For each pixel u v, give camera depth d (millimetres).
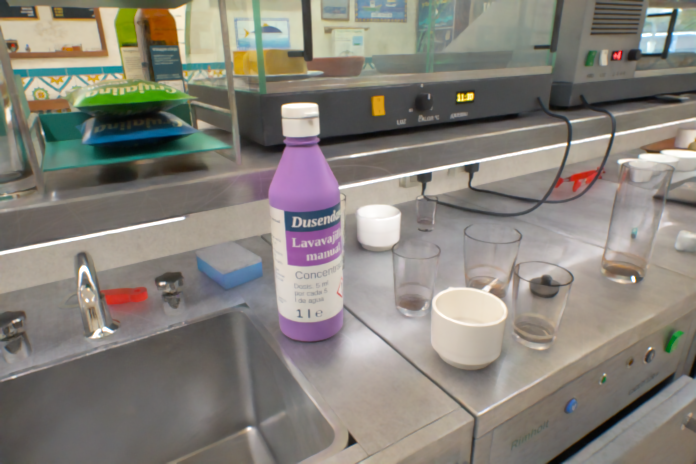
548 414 488
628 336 536
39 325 578
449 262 718
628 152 1426
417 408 424
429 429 400
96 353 524
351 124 673
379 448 383
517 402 444
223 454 633
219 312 597
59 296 649
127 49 792
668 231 811
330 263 498
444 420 410
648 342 576
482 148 727
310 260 485
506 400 432
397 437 393
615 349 528
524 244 776
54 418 522
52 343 540
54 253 694
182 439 623
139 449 592
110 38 3864
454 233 832
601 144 1386
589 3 866
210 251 705
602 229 829
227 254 692
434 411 420
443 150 684
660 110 980
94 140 479
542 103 866
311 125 457
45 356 516
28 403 502
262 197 551
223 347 611
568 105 934
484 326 441
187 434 624
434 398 436
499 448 454
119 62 3952
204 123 943
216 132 822
